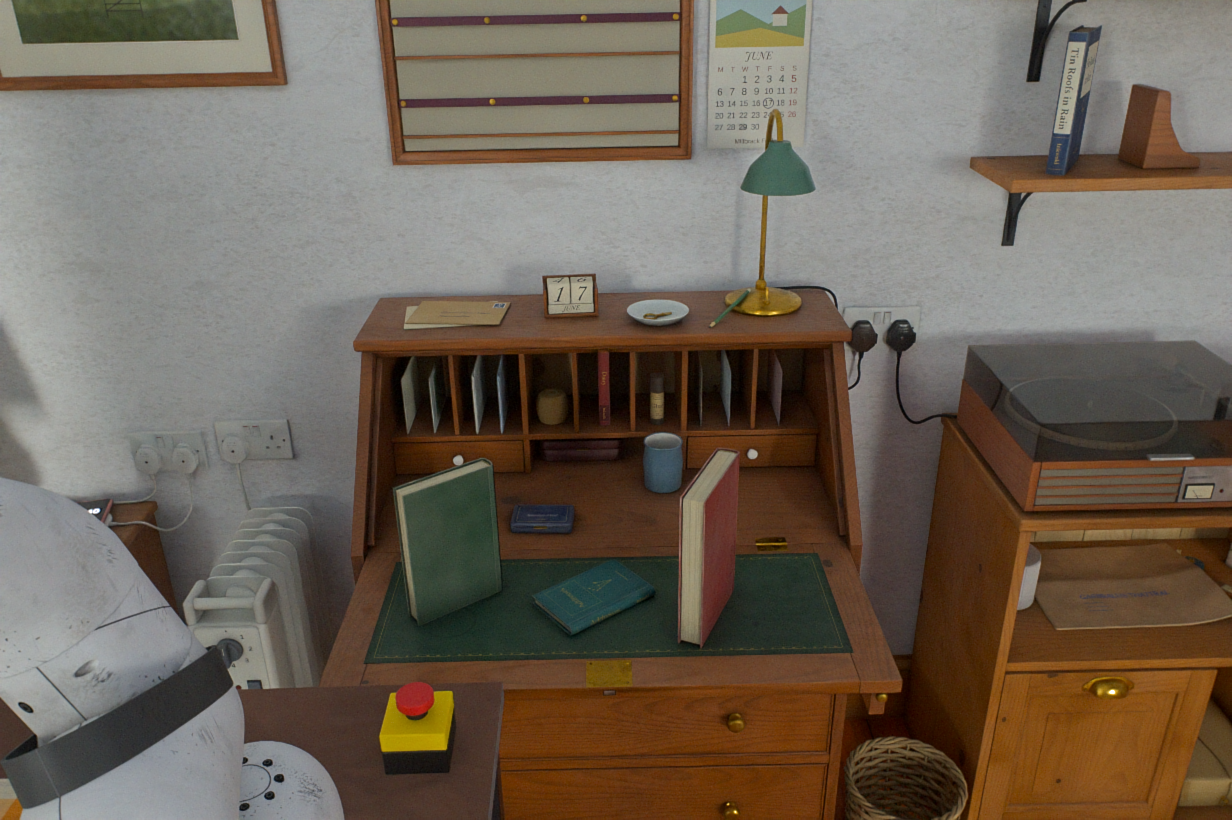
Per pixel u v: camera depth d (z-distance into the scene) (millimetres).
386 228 1824
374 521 1598
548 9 1657
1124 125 1710
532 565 1541
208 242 1831
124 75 1699
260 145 1759
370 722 1131
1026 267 1871
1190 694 1770
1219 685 2128
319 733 1116
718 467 1344
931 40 1699
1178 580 1925
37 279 1857
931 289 1887
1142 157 1655
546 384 1922
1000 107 1747
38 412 1972
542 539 1609
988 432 1745
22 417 1976
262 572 1829
